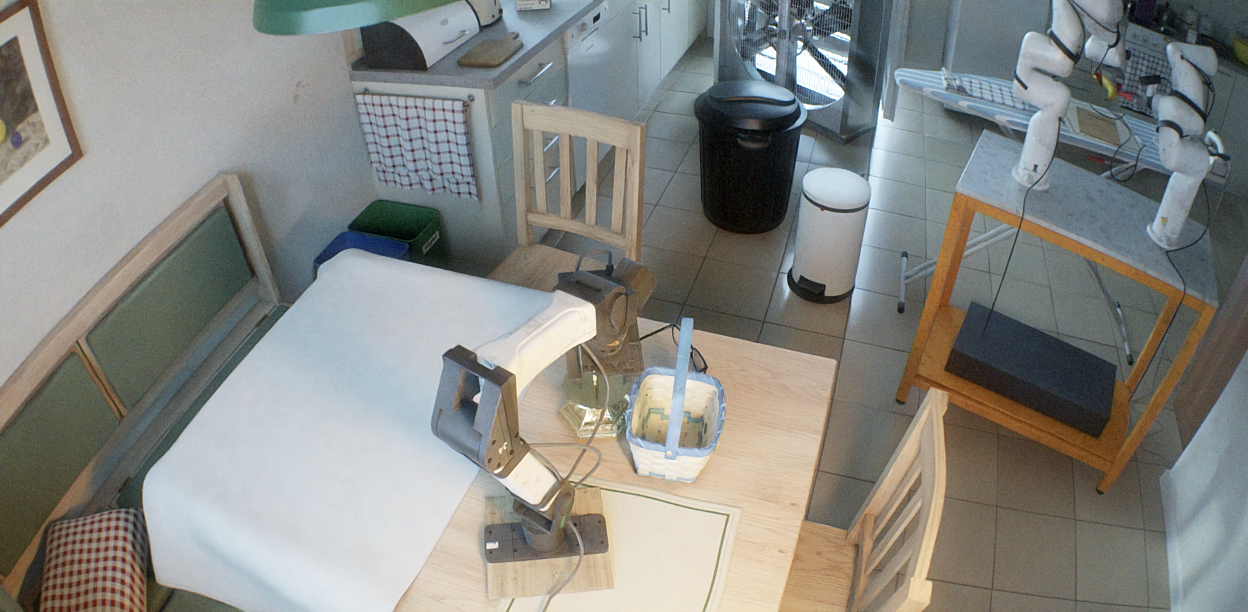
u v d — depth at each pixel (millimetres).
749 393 1373
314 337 1524
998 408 2054
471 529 1159
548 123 1994
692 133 3741
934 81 2197
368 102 2312
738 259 2913
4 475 1157
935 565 1820
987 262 2858
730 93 2773
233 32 1767
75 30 1228
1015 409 2043
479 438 809
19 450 1208
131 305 1553
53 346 1320
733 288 2777
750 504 1181
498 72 2201
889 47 4053
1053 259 2864
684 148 3618
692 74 4348
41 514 1275
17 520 1192
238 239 1987
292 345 1502
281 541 1108
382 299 1618
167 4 1494
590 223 2115
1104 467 1854
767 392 1372
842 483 2072
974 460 2088
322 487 1217
